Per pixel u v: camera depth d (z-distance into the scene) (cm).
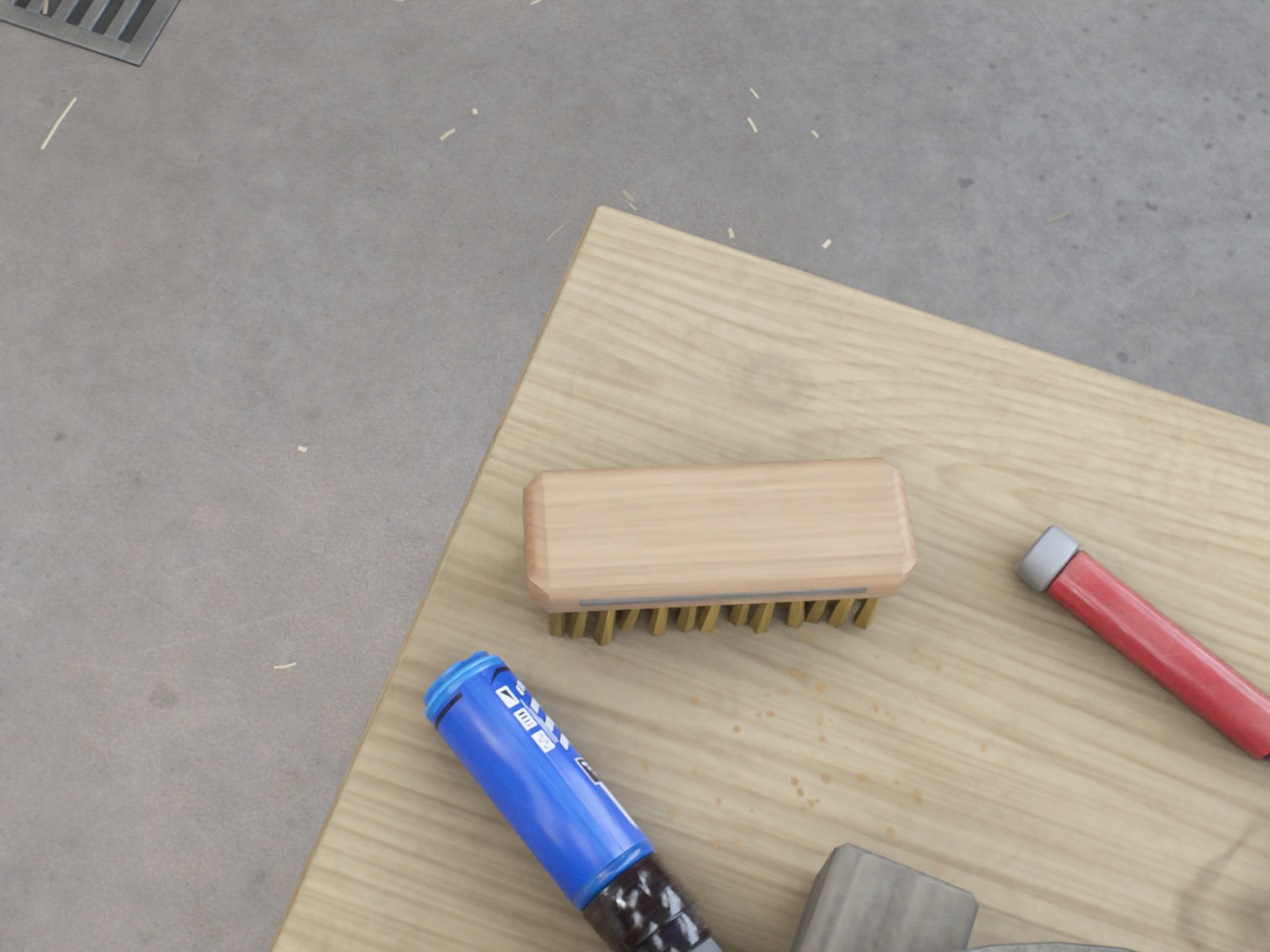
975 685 59.3
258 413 161.2
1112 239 174.4
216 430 160.3
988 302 170.5
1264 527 62.4
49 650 150.5
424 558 156.0
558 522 55.5
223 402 161.5
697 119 178.0
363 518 157.3
